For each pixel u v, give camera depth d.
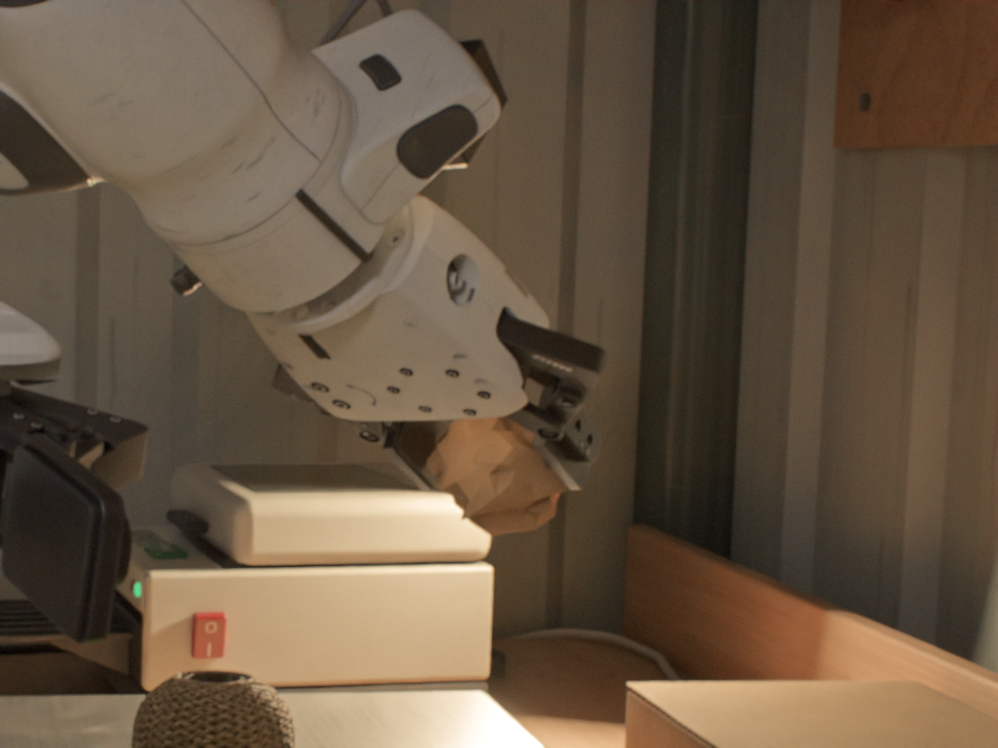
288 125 0.797
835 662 1.403
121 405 1.761
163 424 1.769
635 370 1.831
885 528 1.514
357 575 1.439
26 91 0.779
